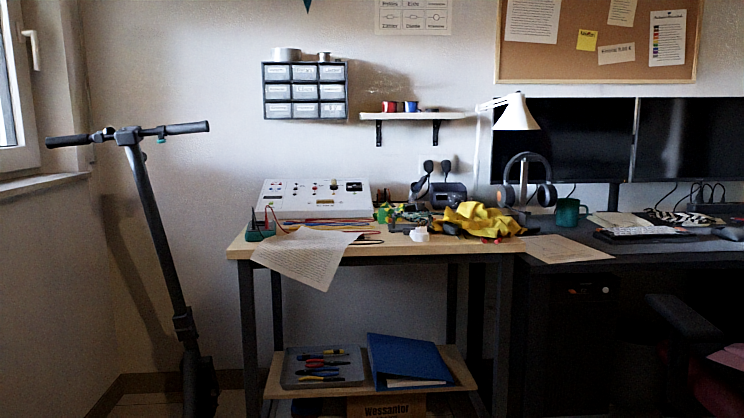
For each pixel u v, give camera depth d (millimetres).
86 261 1805
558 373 1490
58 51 1685
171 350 2066
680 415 1308
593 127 1846
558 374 1490
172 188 1944
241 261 1315
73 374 1702
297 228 1500
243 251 1288
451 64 1935
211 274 2019
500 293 1388
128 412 1948
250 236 1350
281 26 1864
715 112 1870
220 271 2019
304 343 2103
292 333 2091
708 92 2031
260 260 1285
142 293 2012
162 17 1828
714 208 2017
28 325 1461
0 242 1346
